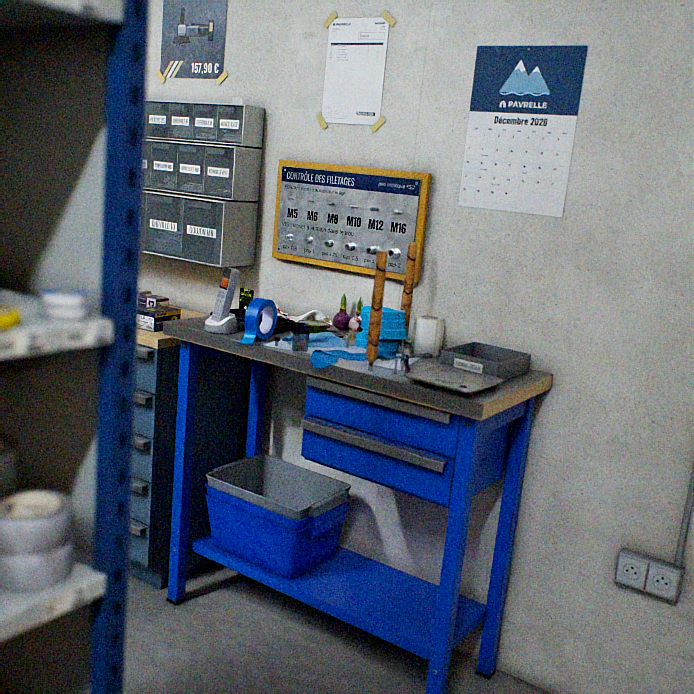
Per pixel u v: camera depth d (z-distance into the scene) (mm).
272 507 2320
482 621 2366
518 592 2288
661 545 2043
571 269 2084
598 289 2051
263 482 2674
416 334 2219
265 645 2363
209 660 2268
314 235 2493
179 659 2259
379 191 2342
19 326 953
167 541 2586
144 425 2460
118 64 977
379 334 1968
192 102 2616
